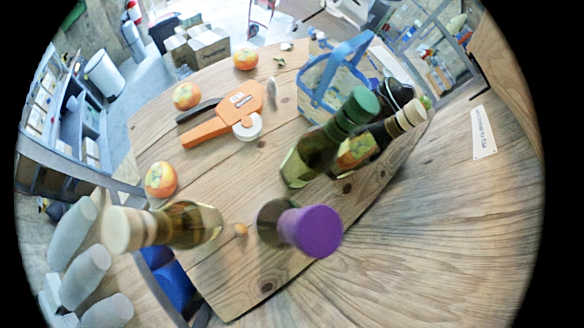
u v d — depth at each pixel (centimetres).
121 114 106.4
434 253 13.5
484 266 5.3
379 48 59.3
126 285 21.5
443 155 28.3
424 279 12.0
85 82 56.9
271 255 33.1
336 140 16.2
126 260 22.8
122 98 108.4
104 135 91.4
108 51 77.4
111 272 20.9
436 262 12.2
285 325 21.5
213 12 153.4
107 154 90.6
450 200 17.0
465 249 9.2
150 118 32.6
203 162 33.7
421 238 17.6
